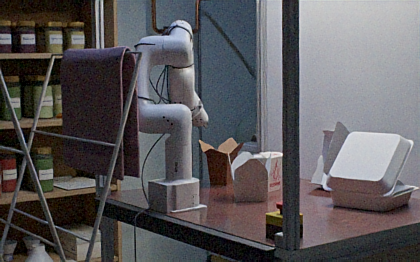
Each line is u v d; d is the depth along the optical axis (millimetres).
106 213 2376
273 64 2854
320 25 2641
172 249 4002
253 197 2330
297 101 1709
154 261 3938
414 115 2333
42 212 3533
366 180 2144
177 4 3927
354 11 2509
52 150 3544
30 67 3454
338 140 2385
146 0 3813
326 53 2625
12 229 3449
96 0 2422
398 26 2364
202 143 2684
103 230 2484
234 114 4199
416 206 2221
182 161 2203
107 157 2231
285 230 1737
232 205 2272
